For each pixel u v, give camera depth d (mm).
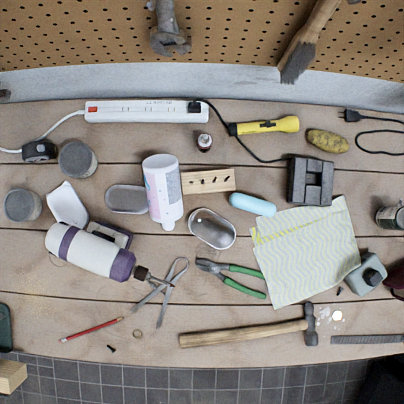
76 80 668
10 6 345
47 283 747
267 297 751
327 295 752
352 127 766
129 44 476
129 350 744
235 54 507
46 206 752
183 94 766
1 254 747
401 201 745
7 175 754
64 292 746
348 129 766
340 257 750
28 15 371
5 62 503
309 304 732
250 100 766
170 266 751
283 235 752
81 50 487
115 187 731
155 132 761
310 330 726
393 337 738
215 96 775
